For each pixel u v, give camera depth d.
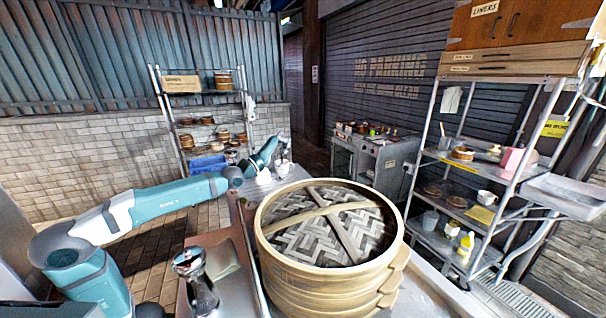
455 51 1.225
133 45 2.046
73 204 2.241
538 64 0.931
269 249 0.509
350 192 0.788
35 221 2.158
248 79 2.605
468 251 1.482
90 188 2.254
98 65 1.995
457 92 1.534
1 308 0.350
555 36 0.877
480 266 1.443
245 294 0.625
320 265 0.492
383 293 0.509
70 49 1.886
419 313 0.574
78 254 0.408
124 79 2.112
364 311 0.532
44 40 1.799
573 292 1.294
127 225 0.457
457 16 1.190
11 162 1.920
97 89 2.056
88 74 1.968
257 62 2.594
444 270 1.565
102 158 2.195
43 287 1.482
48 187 2.099
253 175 0.637
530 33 0.941
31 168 1.993
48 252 0.383
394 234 0.586
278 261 0.484
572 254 1.265
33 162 1.985
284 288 0.516
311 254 0.517
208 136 2.558
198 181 0.543
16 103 1.857
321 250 0.526
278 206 0.706
